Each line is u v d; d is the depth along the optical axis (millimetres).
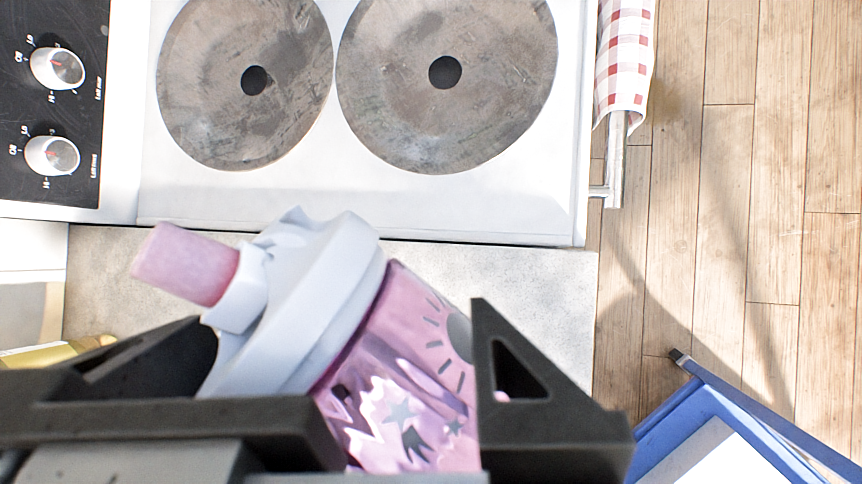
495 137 468
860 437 1118
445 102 502
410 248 459
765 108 1183
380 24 508
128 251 543
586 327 417
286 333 108
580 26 445
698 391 1009
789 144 1168
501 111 480
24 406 85
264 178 525
